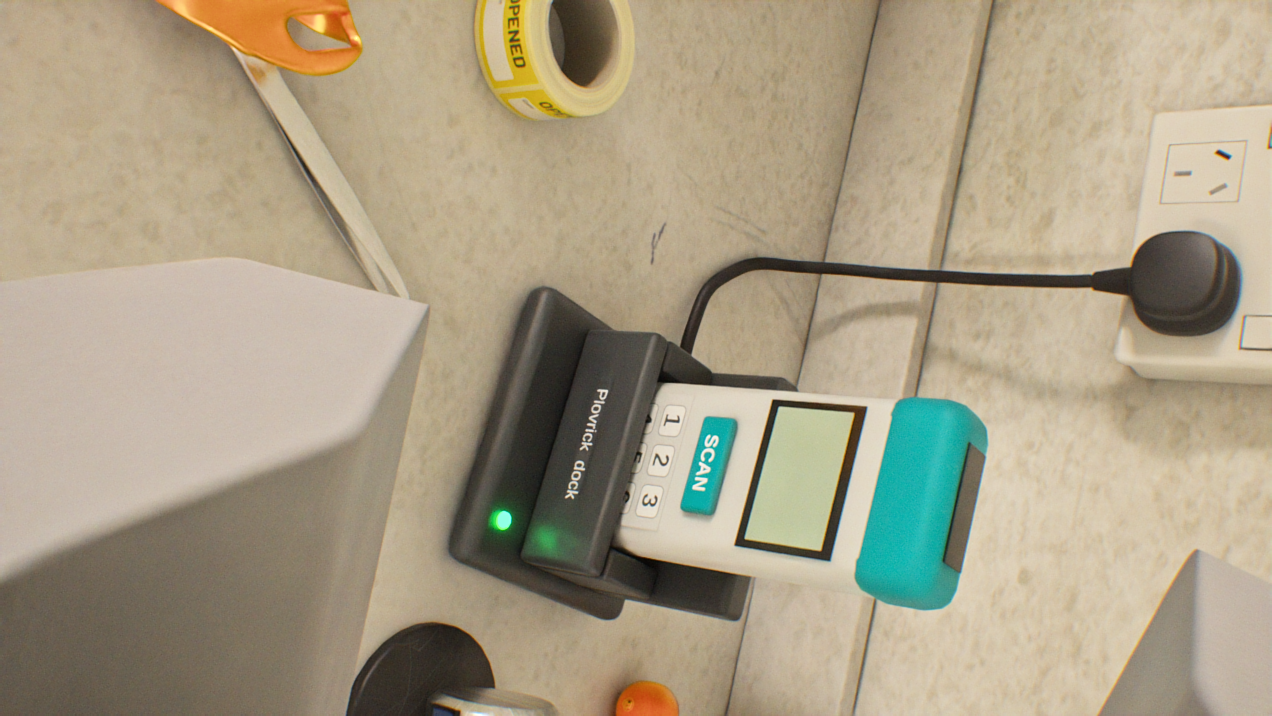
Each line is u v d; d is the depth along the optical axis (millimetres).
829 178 684
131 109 380
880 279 659
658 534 473
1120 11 646
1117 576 564
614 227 551
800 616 627
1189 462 561
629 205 558
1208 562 72
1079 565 575
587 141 535
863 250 670
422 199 468
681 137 584
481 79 487
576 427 499
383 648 462
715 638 626
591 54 512
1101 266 611
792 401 460
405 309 72
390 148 455
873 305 656
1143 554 560
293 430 50
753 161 629
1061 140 644
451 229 479
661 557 483
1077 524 581
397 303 73
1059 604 575
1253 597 68
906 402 435
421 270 469
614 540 488
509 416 488
